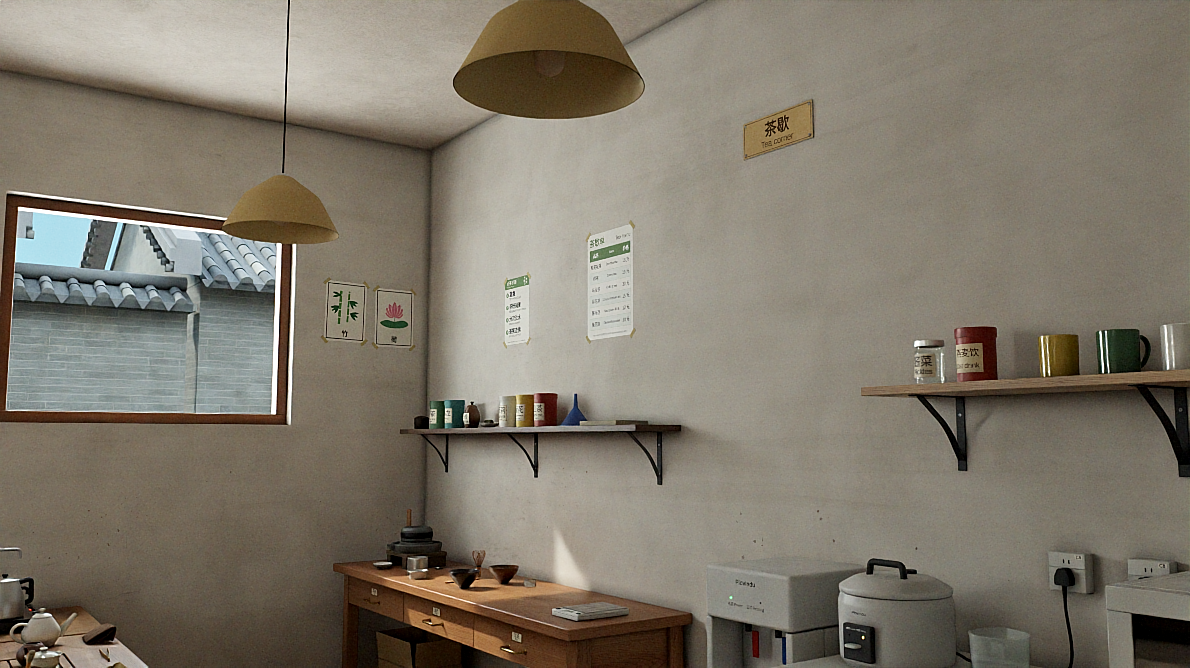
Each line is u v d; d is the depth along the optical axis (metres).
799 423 2.942
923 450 2.581
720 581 2.632
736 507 3.140
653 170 3.598
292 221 2.802
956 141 2.555
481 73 1.800
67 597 4.023
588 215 3.928
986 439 2.433
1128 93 2.198
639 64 3.708
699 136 3.397
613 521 3.671
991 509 2.411
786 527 2.960
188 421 4.415
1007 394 2.385
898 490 2.637
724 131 3.293
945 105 2.588
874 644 2.188
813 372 2.908
